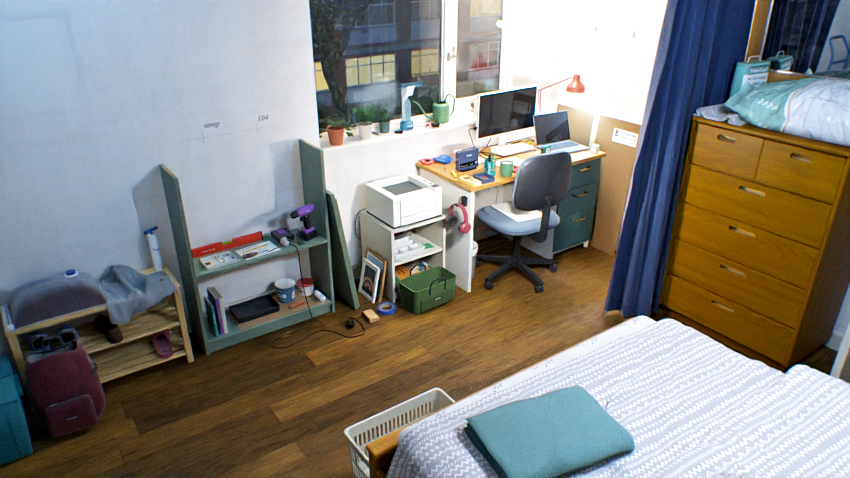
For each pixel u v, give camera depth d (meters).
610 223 4.556
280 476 2.715
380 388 3.243
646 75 4.093
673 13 2.942
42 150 2.945
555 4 4.436
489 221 4.038
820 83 2.975
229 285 3.763
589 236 4.648
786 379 2.228
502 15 4.449
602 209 4.595
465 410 2.201
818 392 2.160
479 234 4.814
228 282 3.752
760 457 1.895
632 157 4.315
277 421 3.024
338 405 3.126
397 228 3.812
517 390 2.292
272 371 3.374
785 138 2.976
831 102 2.850
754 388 2.301
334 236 3.731
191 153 3.349
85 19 2.855
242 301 3.838
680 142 3.390
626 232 3.617
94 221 3.192
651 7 3.940
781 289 3.188
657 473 1.834
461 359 3.464
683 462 1.858
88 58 2.917
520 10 4.448
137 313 3.166
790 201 3.039
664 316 3.851
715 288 3.499
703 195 3.414
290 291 3.821
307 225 3.653
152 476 2.717
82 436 2.937
